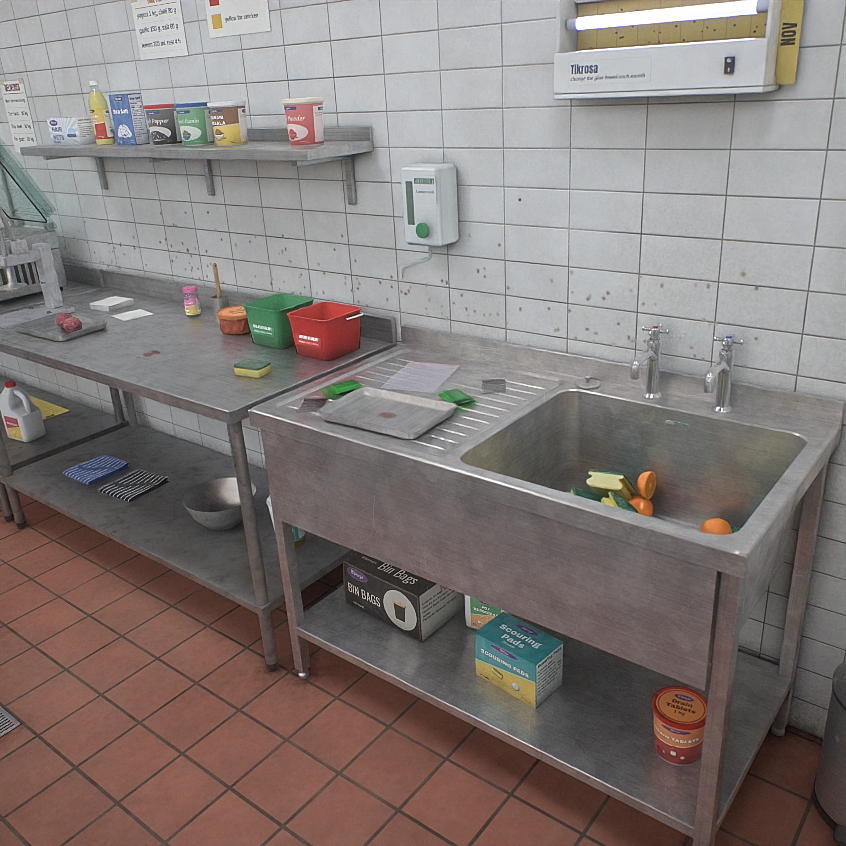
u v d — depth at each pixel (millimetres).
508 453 1988
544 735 1961
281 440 2111
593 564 1608
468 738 2231
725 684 1529
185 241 3156
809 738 2165
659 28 1793
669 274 1989
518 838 1931
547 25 1967
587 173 2032
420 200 2262
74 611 2884
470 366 2386
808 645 2094
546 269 2199
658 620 1556
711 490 1998
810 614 2062
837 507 1926
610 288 2100
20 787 2157
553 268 2184
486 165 2205
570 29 1868
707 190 1865
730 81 1658
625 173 1971
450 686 2137
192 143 2626
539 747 1928
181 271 3239
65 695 2480
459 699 2090
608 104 1940
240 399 2217
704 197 1874
